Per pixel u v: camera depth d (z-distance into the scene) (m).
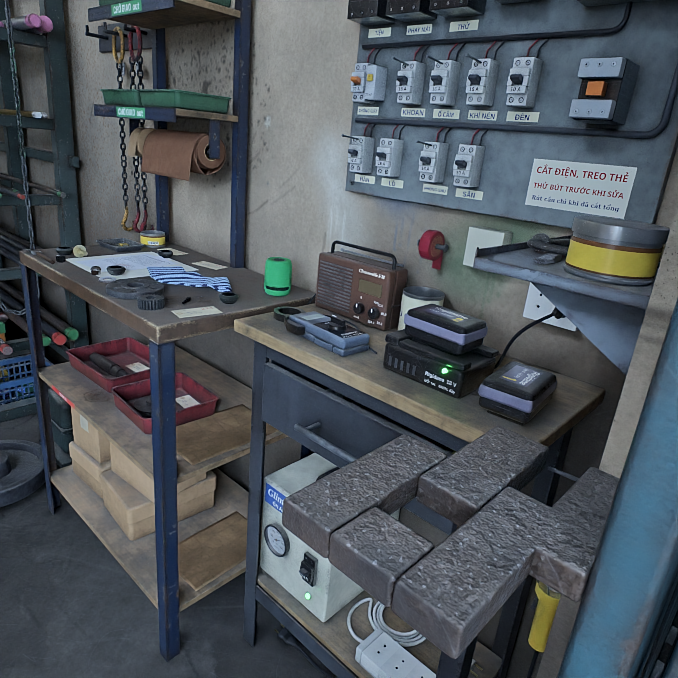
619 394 0.885
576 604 0.519
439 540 1.215
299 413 0.993
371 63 1.071
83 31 1.905
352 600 1.226
